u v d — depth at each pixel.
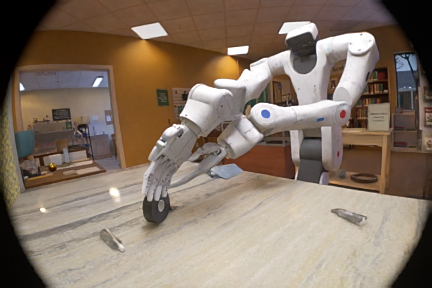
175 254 0.344
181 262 0.322
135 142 3.987
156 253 0.350
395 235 0.307
